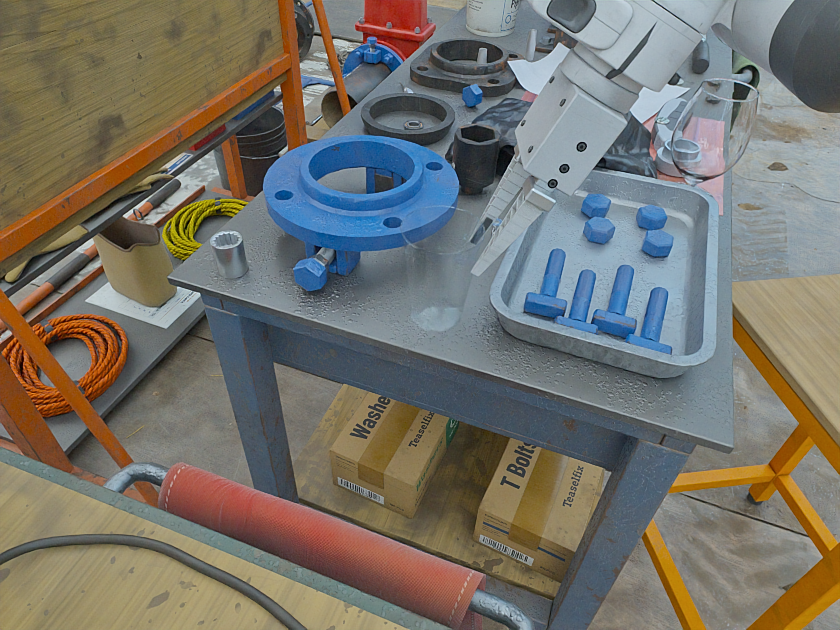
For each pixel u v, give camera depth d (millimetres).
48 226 1155
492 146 764
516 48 1245
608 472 1508
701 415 556
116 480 543
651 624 1248
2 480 461
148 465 556
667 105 1002
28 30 1042
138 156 1320
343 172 855
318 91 3128
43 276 1977
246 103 1669
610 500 676
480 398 722
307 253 681
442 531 1037
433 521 1049
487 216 594
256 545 533
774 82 3411
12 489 456
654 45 429
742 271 2133
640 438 596
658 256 726
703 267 666
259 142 2202
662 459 603
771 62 423
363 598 408
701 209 766
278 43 1739
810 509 1304
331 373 799
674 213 794
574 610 865
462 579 479
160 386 1657
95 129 1221
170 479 536
